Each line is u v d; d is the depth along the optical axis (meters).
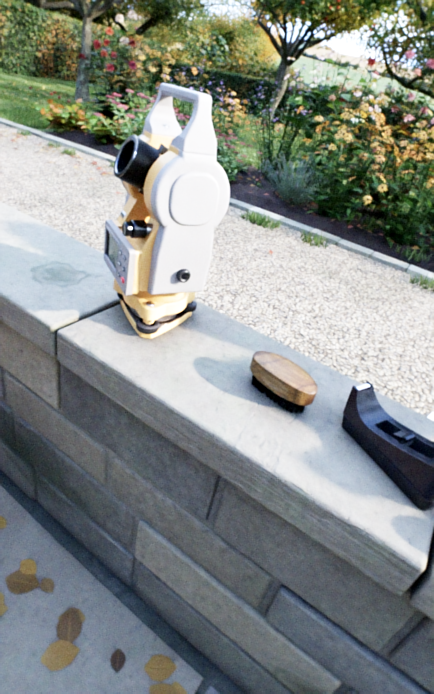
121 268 0.561
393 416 0.568
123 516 0.732
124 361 0.559
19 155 3.321
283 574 0.533
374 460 0.485
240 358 0.618
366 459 0.487
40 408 0.768
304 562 0.503
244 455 0.462
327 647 0.534
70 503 0.843
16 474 0.942
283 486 0.444
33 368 0.724
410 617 0.442
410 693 0.477
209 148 0.486
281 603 0.556
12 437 0.895
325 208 3.392
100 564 0.862
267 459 0.459
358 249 2.747
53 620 0.755
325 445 0.495
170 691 0.697
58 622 0.754
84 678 0.690
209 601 0.664
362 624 0.484
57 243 0.846
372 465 0.481
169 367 0.567
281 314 1.783
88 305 0.663
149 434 0.599
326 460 0.474
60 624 0.751
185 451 0.519
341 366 1.521
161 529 0.674
